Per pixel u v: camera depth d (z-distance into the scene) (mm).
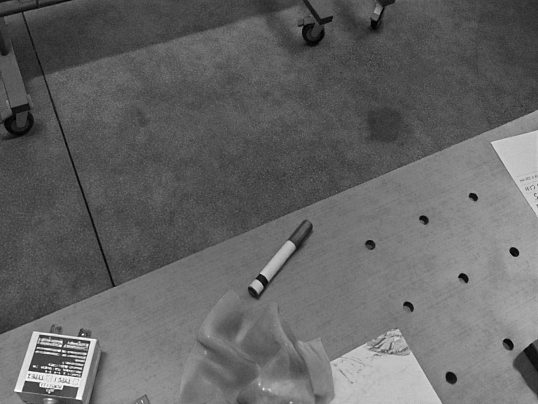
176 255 1772
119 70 2180
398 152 2082
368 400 706
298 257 808
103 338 720
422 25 2491
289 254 794
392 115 2181
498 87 2319
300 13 2461
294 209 1905
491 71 2368
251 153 2018
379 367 730
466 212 878
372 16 2349
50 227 1785
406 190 891
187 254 1777
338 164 2027
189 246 1793
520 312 793
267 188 1942
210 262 791
